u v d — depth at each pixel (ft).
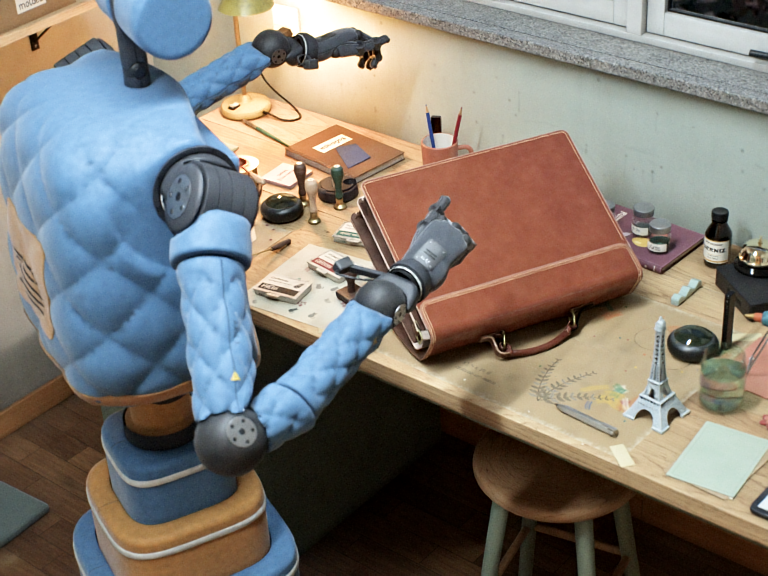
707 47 8.932
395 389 10.830
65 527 10.930
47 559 10.647
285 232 9.432
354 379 10.386
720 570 10.167
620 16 9.232
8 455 11.695
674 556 10.308
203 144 6.721
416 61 10.101
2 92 10.894
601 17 9.328
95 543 8.501
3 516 10.952
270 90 11.200
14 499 11.110
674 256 8.840
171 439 7.904
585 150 9.499
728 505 7.019
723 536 10.179
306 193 9.861
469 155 8.467
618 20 9.255
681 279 8.711
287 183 9.936
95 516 8.307
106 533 8.097
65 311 6.929
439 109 10.163
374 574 10.326
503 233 8.263
